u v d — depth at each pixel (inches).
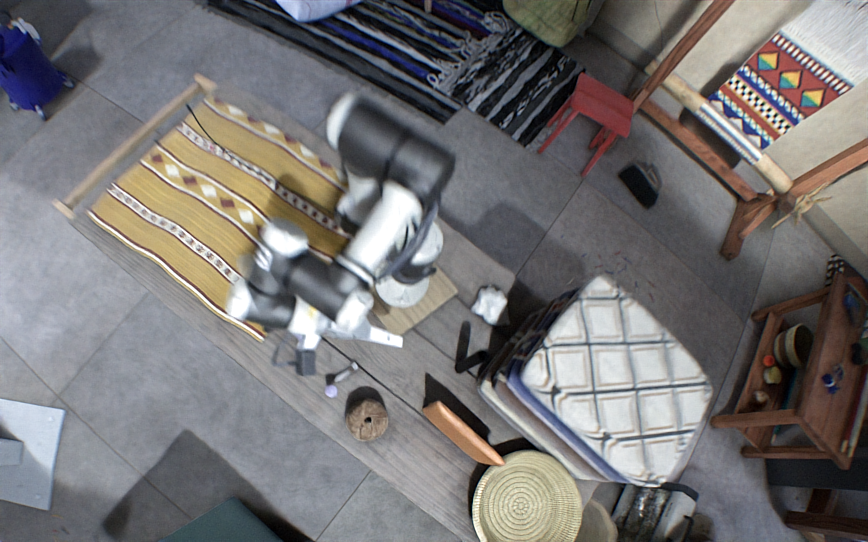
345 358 32.76
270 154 35.59
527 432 30.81
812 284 72.43
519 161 70.62
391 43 73.86
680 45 53.03
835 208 68.66
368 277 18.61
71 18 71.76
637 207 70.97
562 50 77.75
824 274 73.46
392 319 33.12
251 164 35.29
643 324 25.19
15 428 55.98
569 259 67.55
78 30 71.08
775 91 49.65
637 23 70.75
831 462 50.05
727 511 61.48
